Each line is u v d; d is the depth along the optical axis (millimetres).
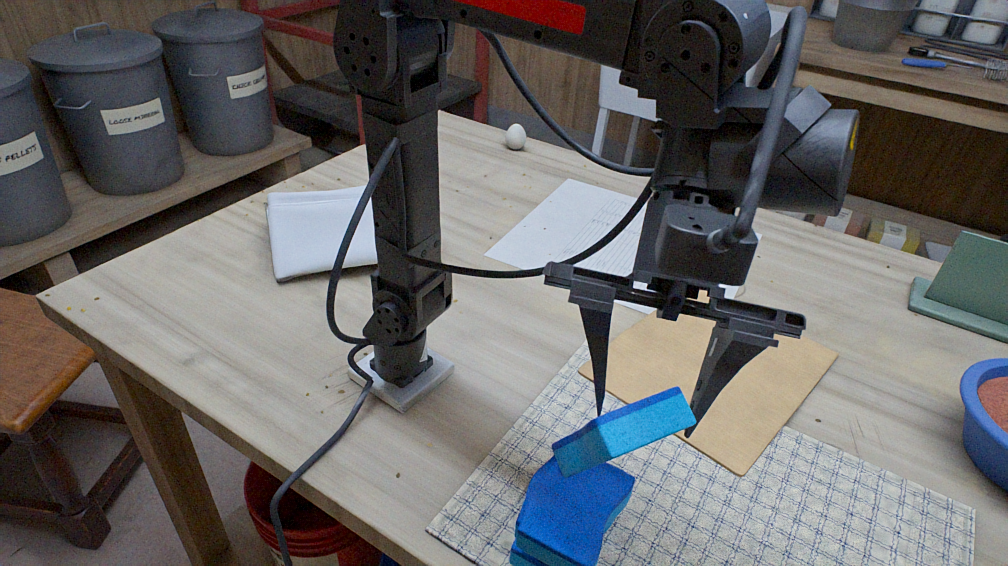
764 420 703
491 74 3279
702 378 422
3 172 1832
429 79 531
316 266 870
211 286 866
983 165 2305
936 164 2385
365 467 640
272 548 1101
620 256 976
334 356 767
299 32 2566
